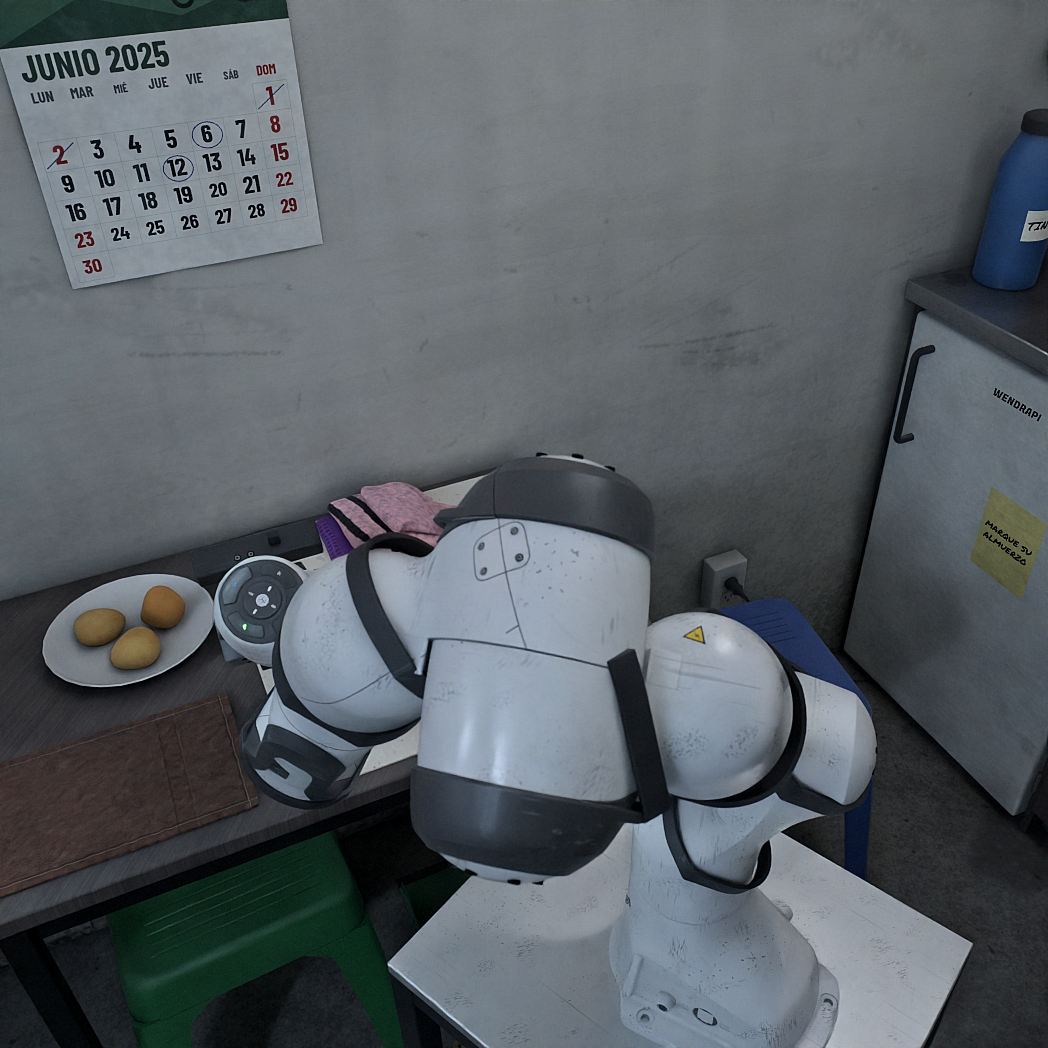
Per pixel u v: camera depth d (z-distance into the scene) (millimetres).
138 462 1347
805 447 1889
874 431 1947
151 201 1175
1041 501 1637
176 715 1190
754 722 528
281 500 1472
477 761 477
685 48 1356
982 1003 1653
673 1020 951
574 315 1513
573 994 984
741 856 829
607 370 1595
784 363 1749
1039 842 1893
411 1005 1027
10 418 1246
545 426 1603
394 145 1262
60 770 1128
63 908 1008
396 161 1274
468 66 1248
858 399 1878
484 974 1002
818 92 1481
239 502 1445
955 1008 1646
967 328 1666
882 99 1535
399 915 1802
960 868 1853
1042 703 1753
